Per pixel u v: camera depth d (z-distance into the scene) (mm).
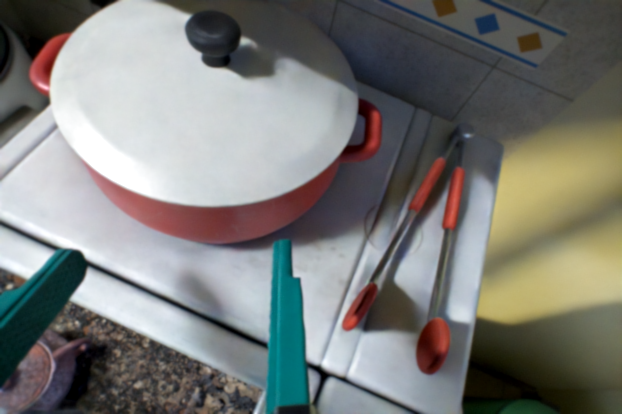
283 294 180
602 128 431
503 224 650
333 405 270
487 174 401
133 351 496
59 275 203
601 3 325
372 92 427
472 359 1383
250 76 258
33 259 279
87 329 498
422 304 317
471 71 425
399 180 375
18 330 171
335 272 316
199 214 239
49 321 193
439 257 327
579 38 354
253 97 251
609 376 1026
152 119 231
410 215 339
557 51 372
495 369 1383
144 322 273
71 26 642
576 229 589
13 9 666
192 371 498
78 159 321
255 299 293
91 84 240
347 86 290
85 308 510
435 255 342
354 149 289
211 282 293
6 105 467
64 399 458
